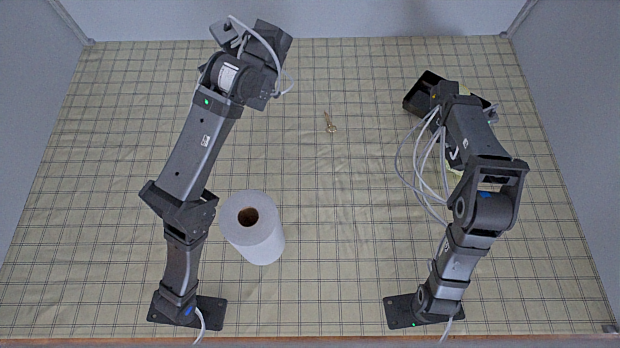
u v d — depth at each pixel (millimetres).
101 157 1005
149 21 1131
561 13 952
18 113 925
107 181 971
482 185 949
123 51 1188
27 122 954
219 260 869
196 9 1090
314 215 918
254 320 807
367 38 1198
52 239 899
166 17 1117
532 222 901
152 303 817
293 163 987
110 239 897
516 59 1146
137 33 1177
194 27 1155
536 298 819
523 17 1106
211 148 494
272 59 548
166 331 799
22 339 1573
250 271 856
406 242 882
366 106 1071
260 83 525
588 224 869
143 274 857
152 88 1115
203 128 490
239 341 1556
